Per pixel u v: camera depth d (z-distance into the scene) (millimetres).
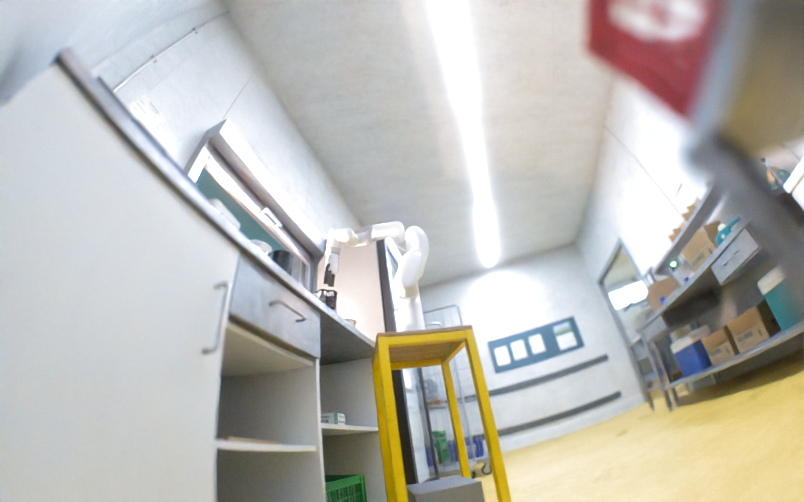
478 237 4746
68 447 190
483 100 2834
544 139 3306
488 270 5537
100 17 362
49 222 257
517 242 5020
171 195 540
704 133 137
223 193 1885
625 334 4011
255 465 819
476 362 992
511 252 5253
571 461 1633
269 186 1721
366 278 2023
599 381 3846
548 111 2985
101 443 243
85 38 391
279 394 959
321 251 2238
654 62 173
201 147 1295
